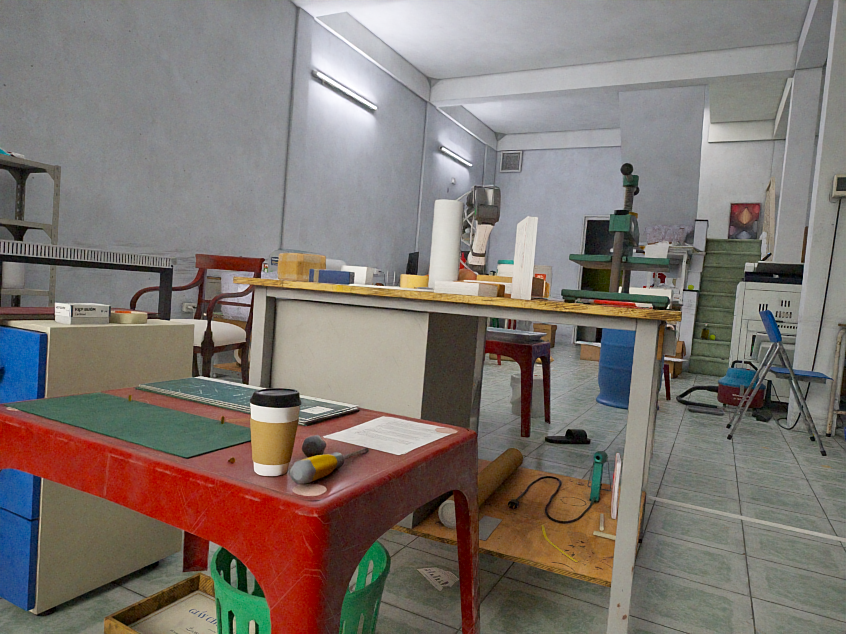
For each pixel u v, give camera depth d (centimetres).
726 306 765.9
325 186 650.3
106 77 414.6
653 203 838.8
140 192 447.0
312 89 615.1
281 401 73.2
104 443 82.4
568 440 307.2
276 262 475.6
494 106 931.0
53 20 379.4
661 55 695.2
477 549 108.5
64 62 388.0
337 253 682.4
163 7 449.7
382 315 143.3
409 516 141.1
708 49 669.6
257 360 153.4
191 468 74.7
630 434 116.1
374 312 144.2
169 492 74.9
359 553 72.1
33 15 368.5
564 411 397.5
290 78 583.6
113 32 416.0
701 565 172.8
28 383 116.5
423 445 95.5
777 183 888.8
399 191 796.9
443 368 150.5
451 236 168.0
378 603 92.5
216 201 514.0
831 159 381.1
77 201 404.4
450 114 904.5
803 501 241.5
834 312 381.1
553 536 143.4
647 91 729.6
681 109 729.4
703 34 634.4
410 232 835.6
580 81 741.3
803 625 143.4
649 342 114.4
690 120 734.8
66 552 123.4
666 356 682.8
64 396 109.2
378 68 722.8
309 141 618.7
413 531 140.4
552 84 757.8
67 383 120.2
